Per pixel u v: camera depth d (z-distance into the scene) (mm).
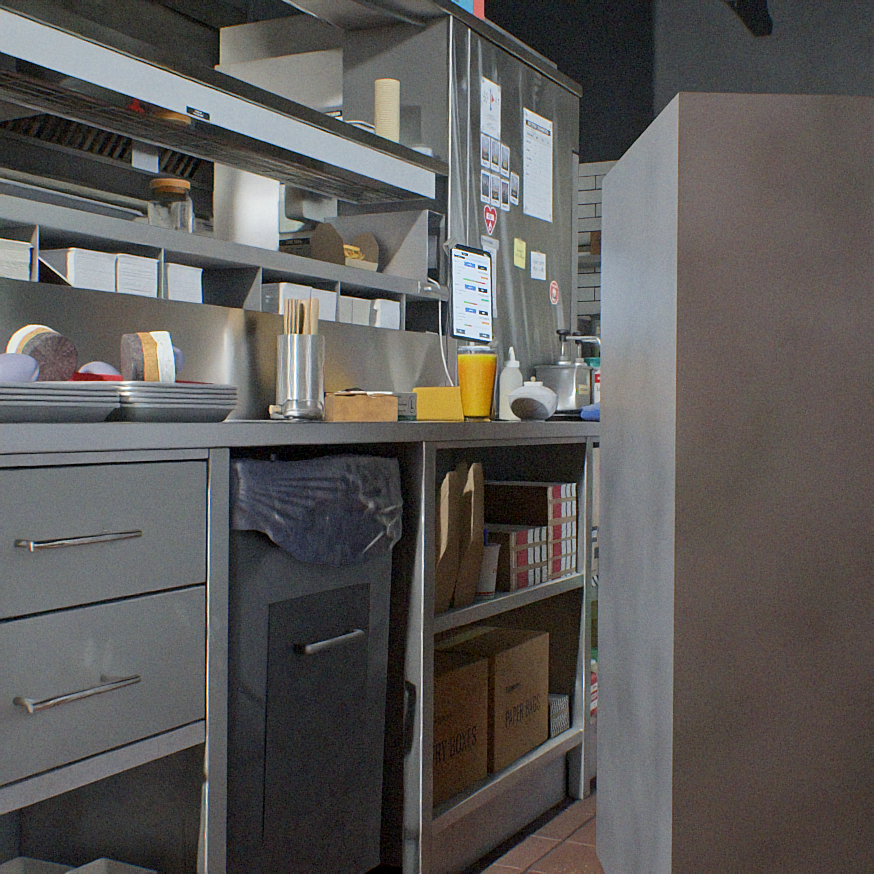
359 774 2169
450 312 2936
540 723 2872
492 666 2631
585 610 3012
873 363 1558
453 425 2369
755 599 1551
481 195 3321
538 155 3660
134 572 1590
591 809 2941
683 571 1546
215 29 5007
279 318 2492
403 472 2300
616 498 1952
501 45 3410
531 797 2845
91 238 2089
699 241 1546
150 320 2150
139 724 1601
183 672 1678
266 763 1919
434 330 3241
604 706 2047
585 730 3020
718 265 1547
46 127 5265
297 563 1983
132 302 2109
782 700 1554
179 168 6056
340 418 2289
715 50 5636
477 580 2516
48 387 1492
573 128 3905
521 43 3734
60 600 1476
